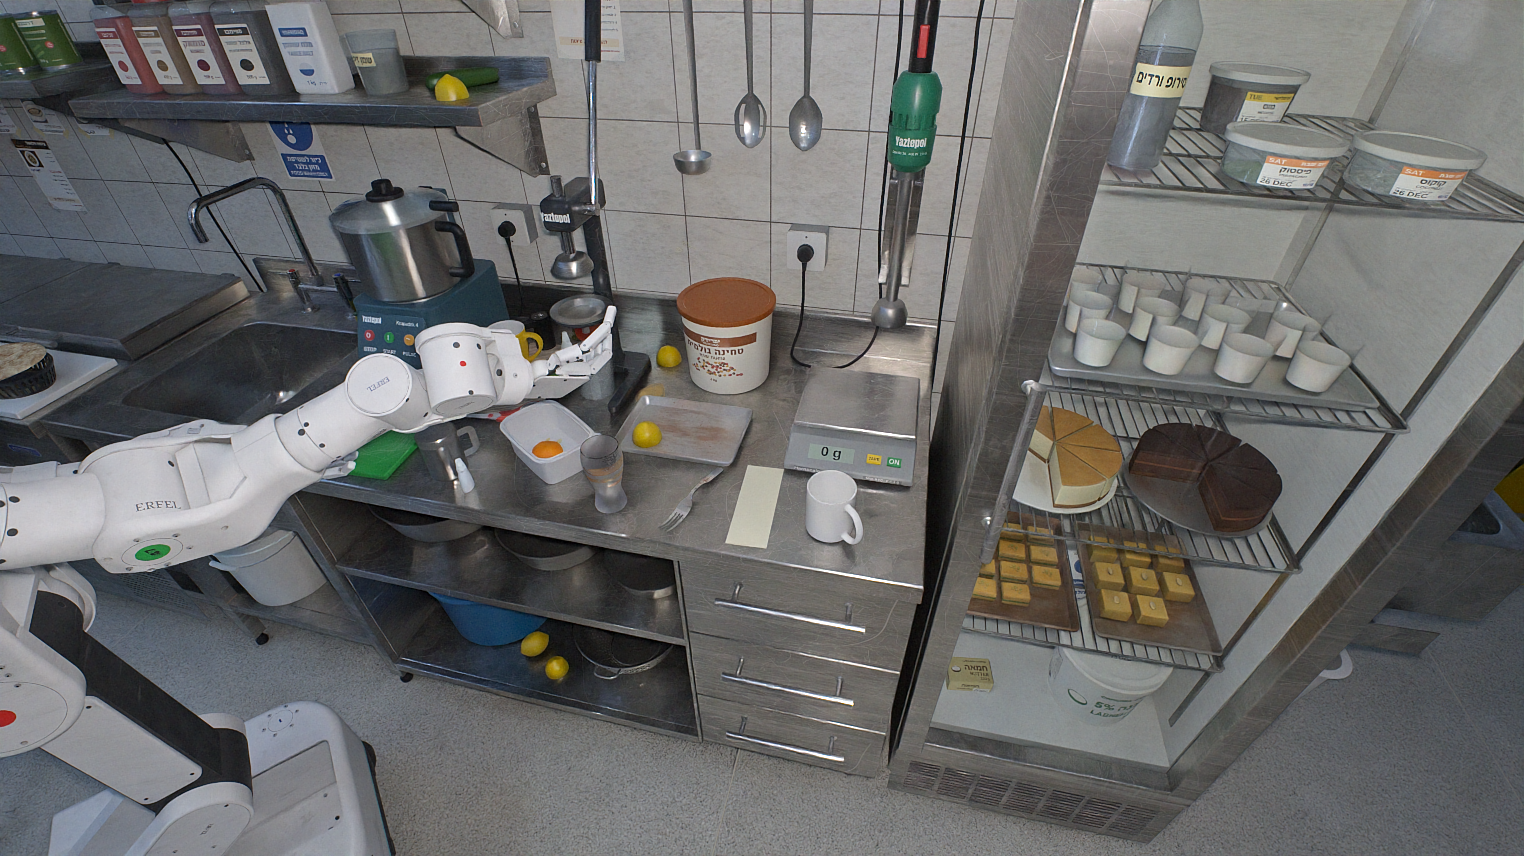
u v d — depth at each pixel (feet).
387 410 2.411
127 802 3.568
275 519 4.732
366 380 2.425
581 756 5.504
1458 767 5.272
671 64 4.164
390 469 3.979
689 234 4.873
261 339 5.707
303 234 5.714
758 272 4.936
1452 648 6.184
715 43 4.030
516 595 4.561
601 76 4.308
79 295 5.656
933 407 5.319
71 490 2.055
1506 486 7.055
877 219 4.480
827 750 4.698
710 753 5.522
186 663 6.191
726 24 3.950
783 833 5.017
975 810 5.131
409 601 5.664
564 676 5.466
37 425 4.501
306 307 5.707
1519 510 7.302
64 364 4.979
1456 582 3.811
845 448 3.949
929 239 4.482
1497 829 4.875
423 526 4.546
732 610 3.583
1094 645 4.270
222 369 5.456
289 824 4.408
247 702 5.876
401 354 4.412
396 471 4.021
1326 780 5.235
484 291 4.827
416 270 4.232
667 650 5.166
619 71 4.263
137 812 3.637
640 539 3.568
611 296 4.575
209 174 5.542
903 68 3.879
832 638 3.831
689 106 4.301
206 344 5.311
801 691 3.990
